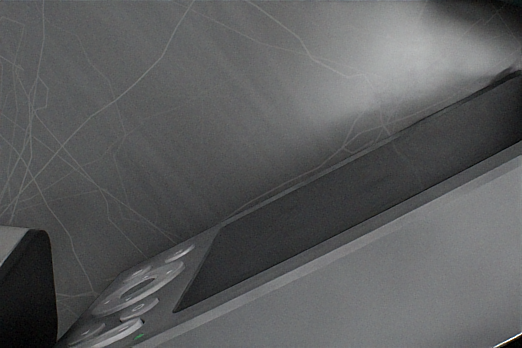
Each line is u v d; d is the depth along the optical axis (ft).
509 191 0.224
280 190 0.427
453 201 0.226
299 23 0.412
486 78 0.409
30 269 0.303
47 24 0.422
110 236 0.439
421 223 0.227
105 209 0.436
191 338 0.238
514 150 0.234
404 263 0.230
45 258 0.323
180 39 0.418
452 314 0.231
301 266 0.235
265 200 0.424
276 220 0.340
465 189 0.226
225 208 0.431
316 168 0.424
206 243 0.381
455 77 0.410
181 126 0.426
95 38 0.421
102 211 0.437
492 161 0.236
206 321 0.237
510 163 0.224
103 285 0.444
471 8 0.403
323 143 0.421
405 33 0.408
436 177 0.256
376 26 0.409
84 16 0.420
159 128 0.427
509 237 0.226
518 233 0.226
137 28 0.419
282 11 0.411
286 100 0.419
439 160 0.281
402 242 0.229
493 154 0.244
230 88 0.420
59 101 0.428
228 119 0.423
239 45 0.416
